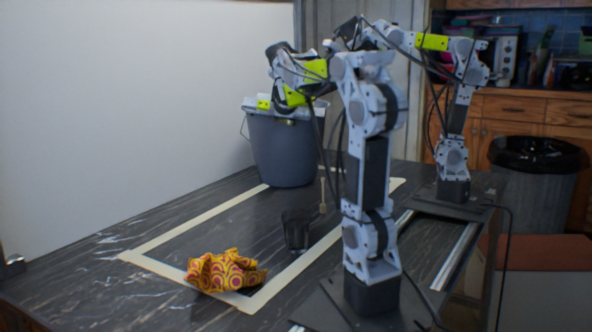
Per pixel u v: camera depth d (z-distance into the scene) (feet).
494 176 5.227
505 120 8.728
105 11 3.763
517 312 6.019
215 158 5.211
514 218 7.587
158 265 3.412
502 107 8.634
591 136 7.938
